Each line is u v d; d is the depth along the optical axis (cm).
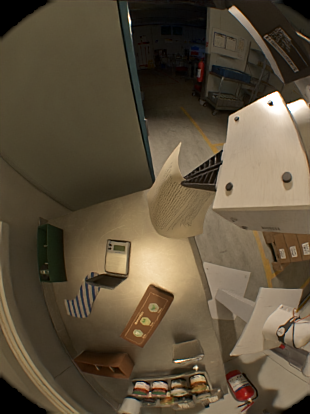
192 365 19.5
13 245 20.2
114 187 56.3
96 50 9.7
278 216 5.6
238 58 103.4
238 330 79.3
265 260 105.9
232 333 78.9
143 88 270.4
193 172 18.4
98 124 27.9
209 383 12.4
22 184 28.5
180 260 34.2
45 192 41.3
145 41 271.3
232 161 9.1
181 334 25.5
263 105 7.1
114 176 49.7
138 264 34.2
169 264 34.0
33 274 24.9
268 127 6.4
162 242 36.3
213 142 167.3
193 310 28.5
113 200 41.8
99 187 52.7
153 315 26.1
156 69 408.2
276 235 95.7
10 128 12.4
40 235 30.7
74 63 10.3
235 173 8.4
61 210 53.3
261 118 7.2
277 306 31.2
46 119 18.7
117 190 59.0
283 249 86.2
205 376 14.9
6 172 19.7
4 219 18.3
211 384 12.0
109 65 14.5
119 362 16.8
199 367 18.8
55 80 11.4
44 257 29.7
